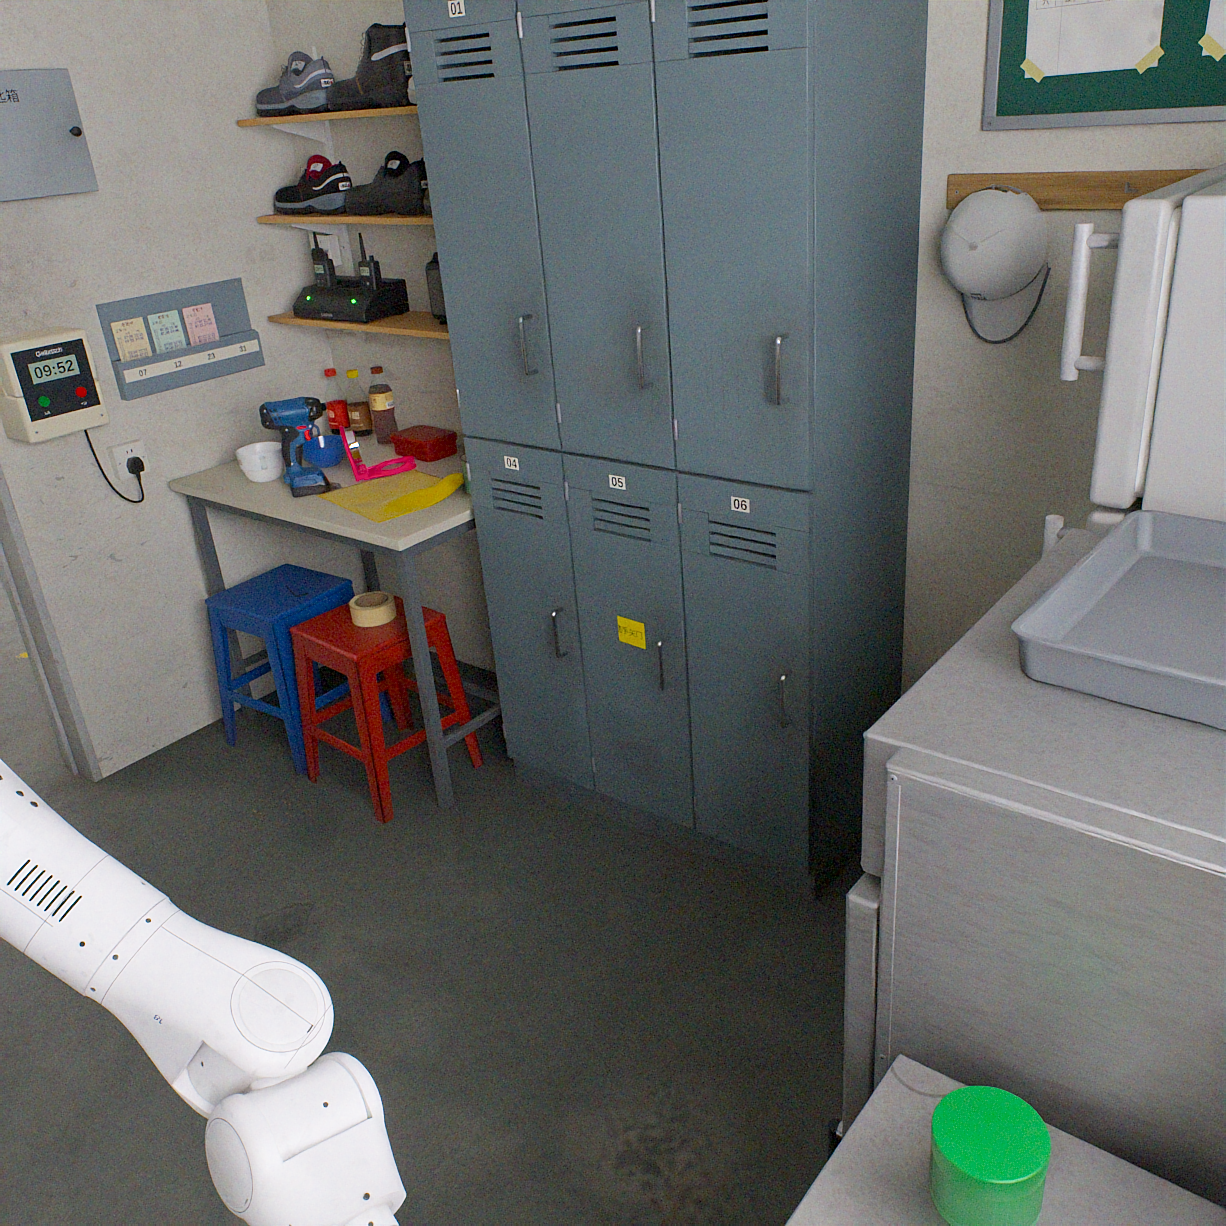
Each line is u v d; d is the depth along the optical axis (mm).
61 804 2903
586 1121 1891
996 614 1133
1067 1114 924
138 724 3058
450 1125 1903
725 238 1855
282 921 2418
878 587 2273
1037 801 841
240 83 2902
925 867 917
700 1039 2037
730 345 1930
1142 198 1226
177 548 3040
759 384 1924
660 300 1984
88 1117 1971
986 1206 802
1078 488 2080
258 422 3158
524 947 2291
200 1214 1780
